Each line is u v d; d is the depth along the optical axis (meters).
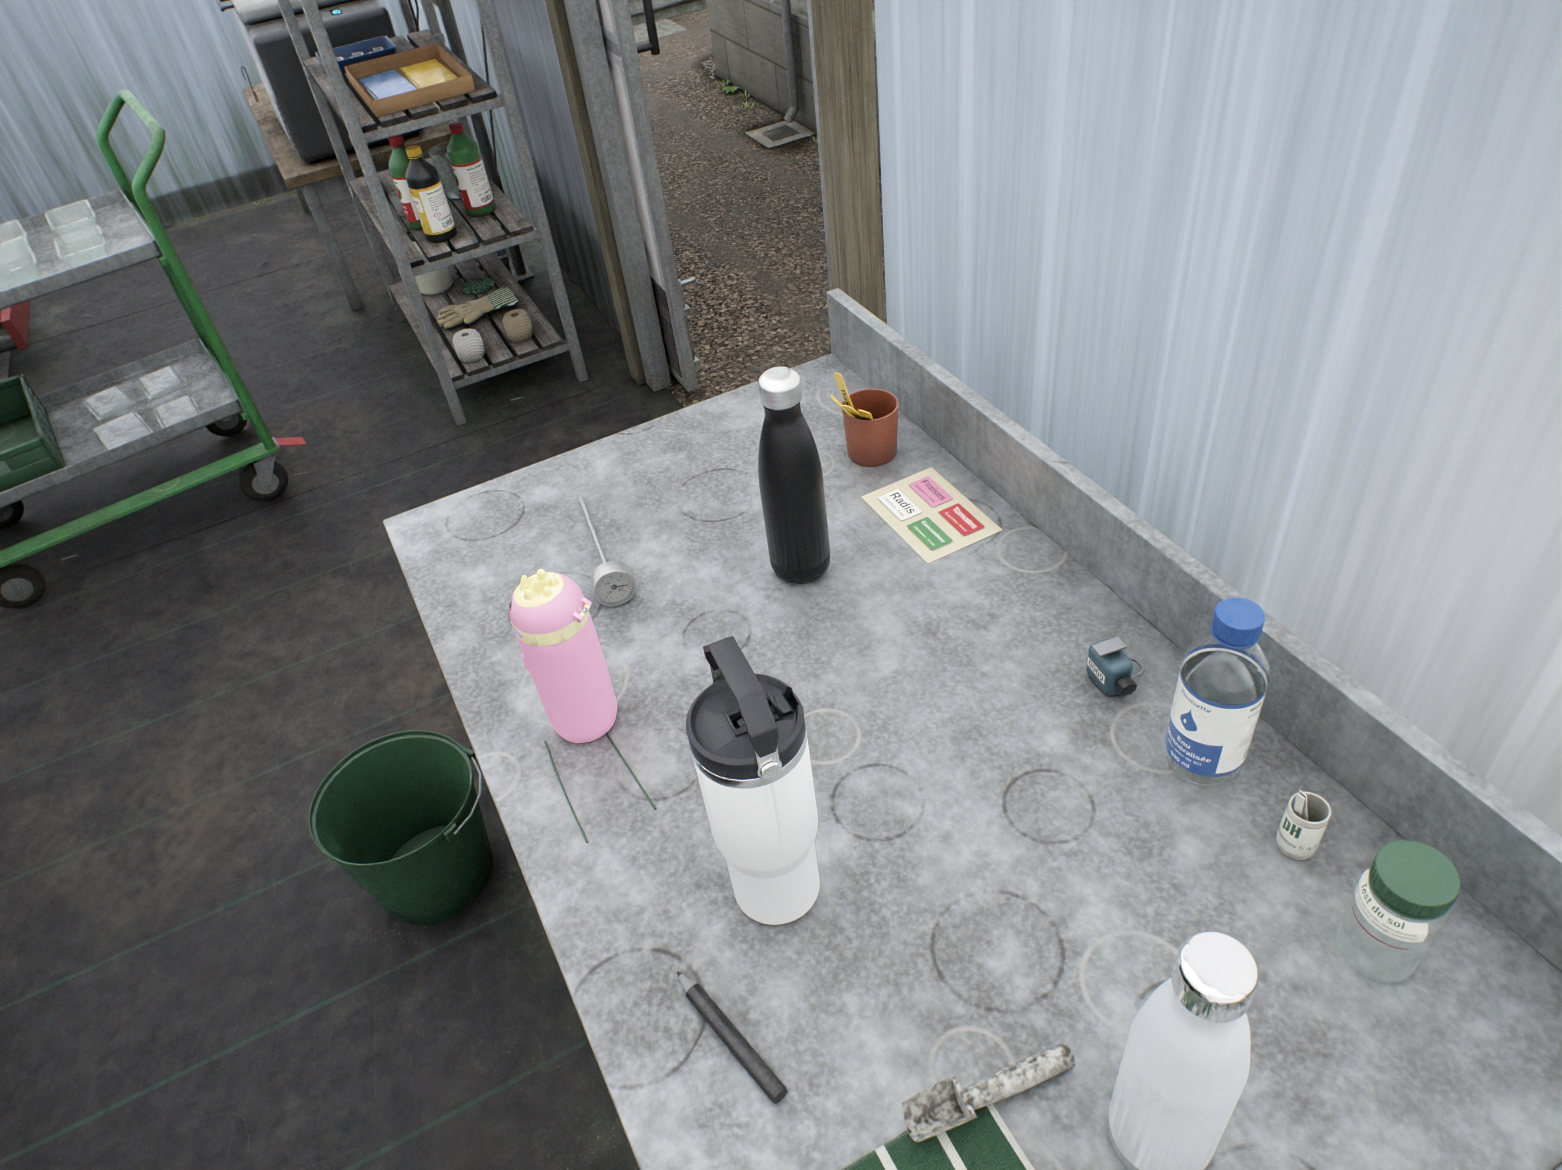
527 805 1.044
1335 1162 0.745
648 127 2.638
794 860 0.852
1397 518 1.014
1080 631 1.135
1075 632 1.135
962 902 0.920
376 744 1.973
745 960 0.902
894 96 1.501
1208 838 0.940
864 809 1.000
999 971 0.872
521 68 3.280
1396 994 0.825
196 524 2.963
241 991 1.905
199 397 2.916
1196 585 1.039
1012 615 1.163
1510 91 0.778
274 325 3.805
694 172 4.427
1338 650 1.149
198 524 2.962
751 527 1.319
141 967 1.962
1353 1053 0.797
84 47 4.081
